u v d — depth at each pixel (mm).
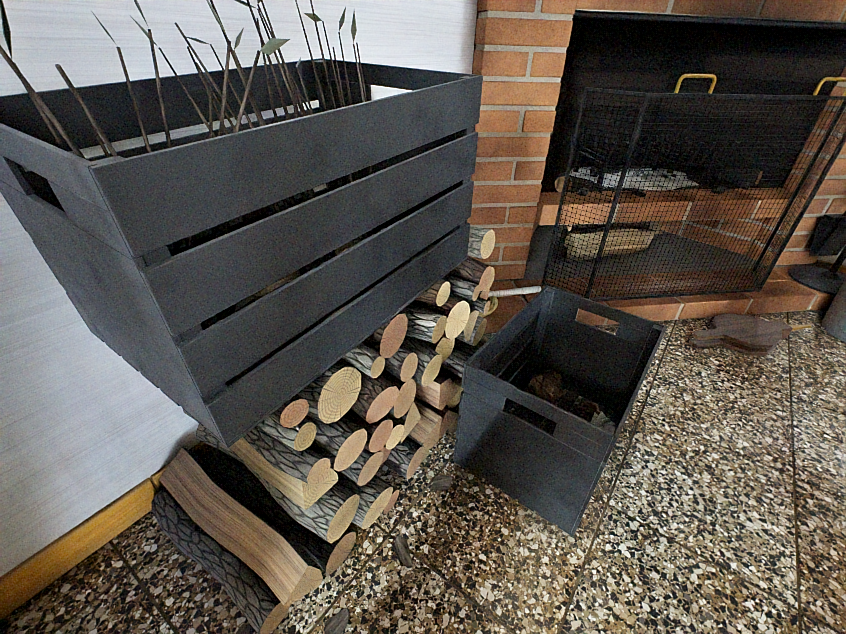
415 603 656
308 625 627
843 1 1075
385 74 616
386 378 664
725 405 1042
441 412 832
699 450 922
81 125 455
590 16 1011
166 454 762
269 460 538
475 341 865
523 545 736
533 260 1552
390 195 471
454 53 1031
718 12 1044
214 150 289
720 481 857
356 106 381
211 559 648
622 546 740
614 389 976
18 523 600
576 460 663
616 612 653
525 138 1149
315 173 370
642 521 780
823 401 1064
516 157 1178
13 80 442
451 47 1014
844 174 1377
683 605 664
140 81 485
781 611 661
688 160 1385
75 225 320
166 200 275
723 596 677
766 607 665
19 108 411
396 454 765
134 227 265
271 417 469
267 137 318
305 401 469
